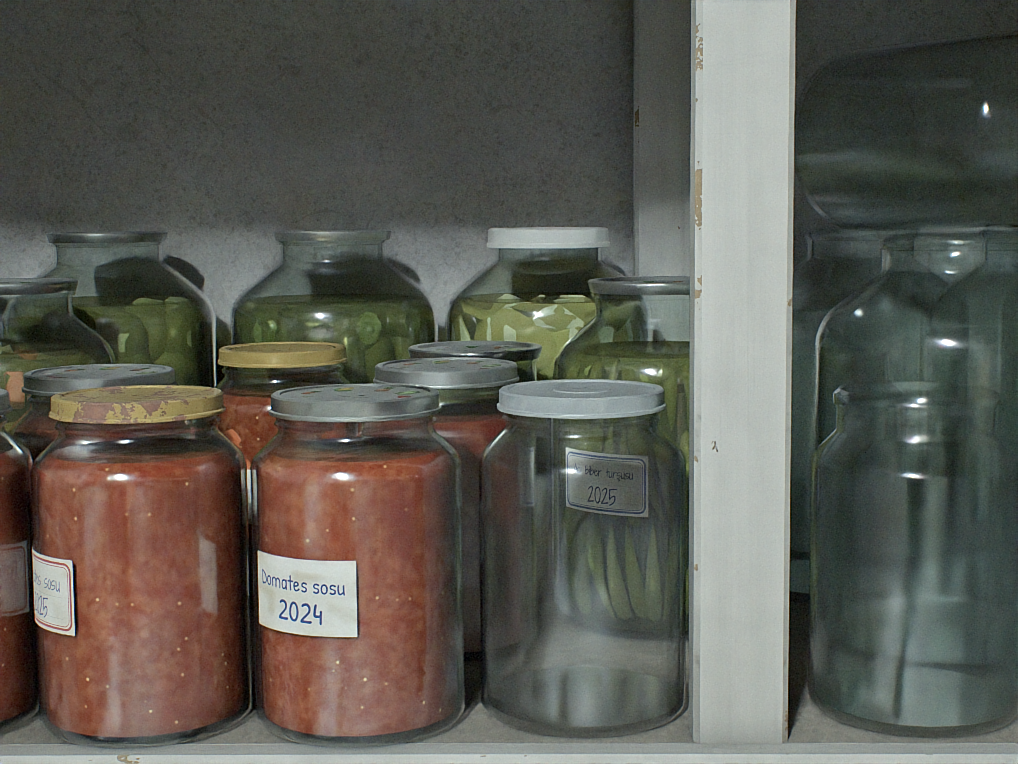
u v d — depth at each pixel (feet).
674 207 3.919
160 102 4.054
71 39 4.040
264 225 4.084
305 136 4.055
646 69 3.882
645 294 2.987
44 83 4.055
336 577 2.368
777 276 2.339
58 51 4.045
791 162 2.326
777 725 2.418
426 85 4.034
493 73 4.027
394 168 4.060
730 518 2.383
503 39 4.016
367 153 4.057
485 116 4.040
